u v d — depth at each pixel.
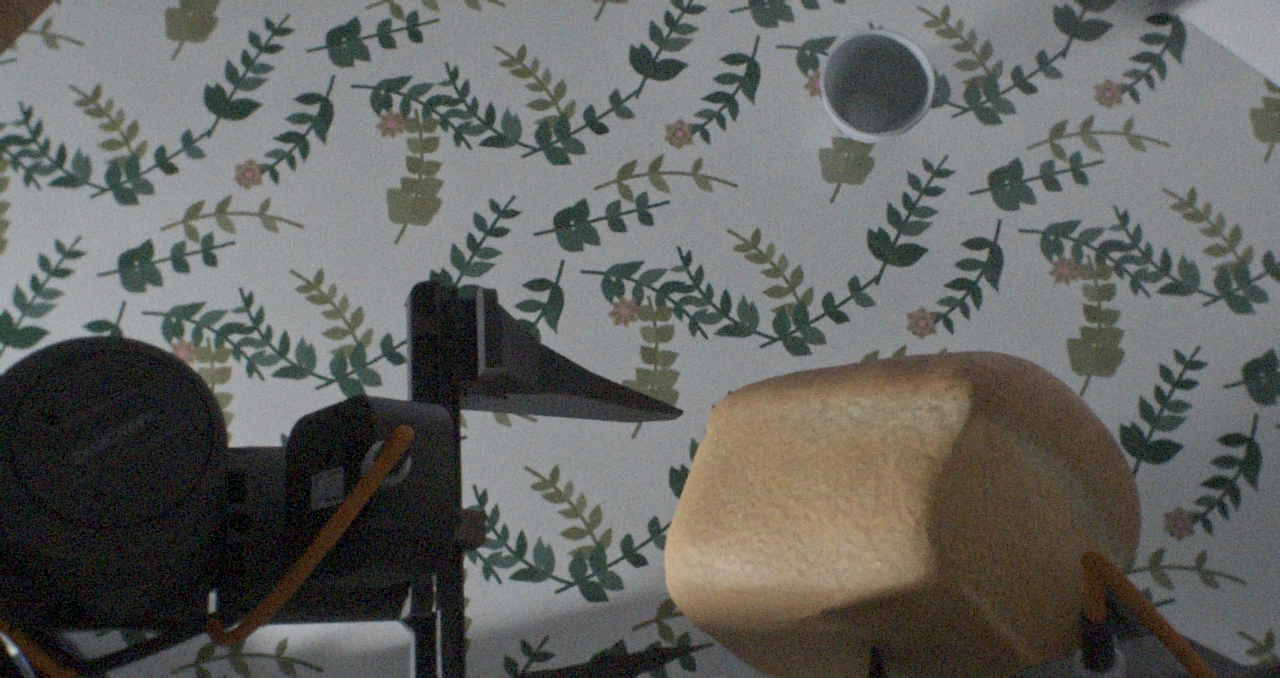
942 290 0.877
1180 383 0.864
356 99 0.907
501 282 0.882
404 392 0.869
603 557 0.848
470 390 0.469
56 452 0.342
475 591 0.845
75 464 0.342
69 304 0.883
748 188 0.892
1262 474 0.852
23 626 0.357
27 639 0.355
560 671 0.440
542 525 0.852
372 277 0.884
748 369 0.869
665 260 0.883
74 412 0.347
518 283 0.882
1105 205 0.887
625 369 0.870
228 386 0.871
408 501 0.353
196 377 0.361
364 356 0.874
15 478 0.337
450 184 0.895
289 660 0.838
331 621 0.432
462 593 0.446
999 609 0.429
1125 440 0.857
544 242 0.887
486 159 0.898
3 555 0.360
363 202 0.894
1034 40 0.909
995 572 0.429
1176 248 0.880
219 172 0.899
